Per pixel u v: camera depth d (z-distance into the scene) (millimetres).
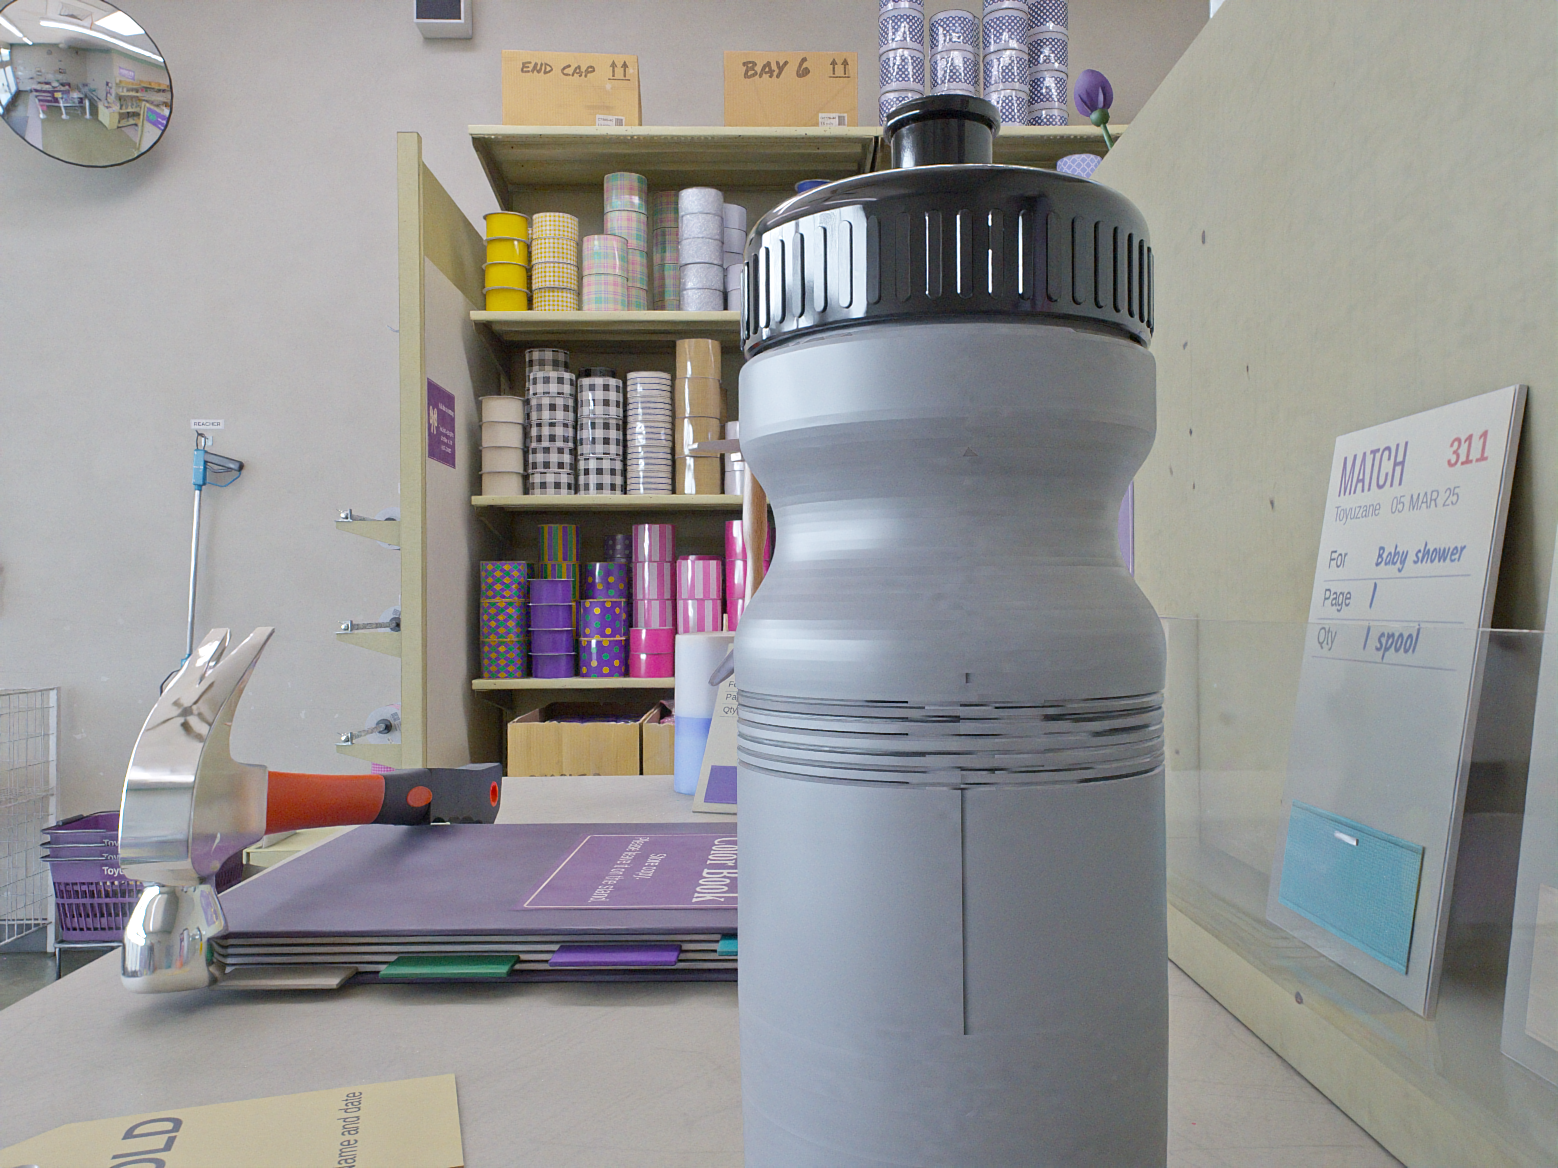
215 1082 353
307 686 3795
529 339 3486
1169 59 3866
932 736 179
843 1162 184
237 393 3801
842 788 184
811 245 190
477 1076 354
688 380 3241
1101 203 188
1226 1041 379
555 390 3241
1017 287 182
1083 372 184
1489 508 246
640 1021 398
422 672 2865
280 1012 412
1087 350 185
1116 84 3862
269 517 3798
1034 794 179
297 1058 370
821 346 188
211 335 3801
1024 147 3375
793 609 193
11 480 3785
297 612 3797
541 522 3678
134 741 3783
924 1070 179
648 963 422
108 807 3780
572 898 478
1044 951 179
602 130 3229
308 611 3797
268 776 468
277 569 3797
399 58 3821
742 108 3302
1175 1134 313
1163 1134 197
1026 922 179
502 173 3572
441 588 3027
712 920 445
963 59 3274
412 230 2869
